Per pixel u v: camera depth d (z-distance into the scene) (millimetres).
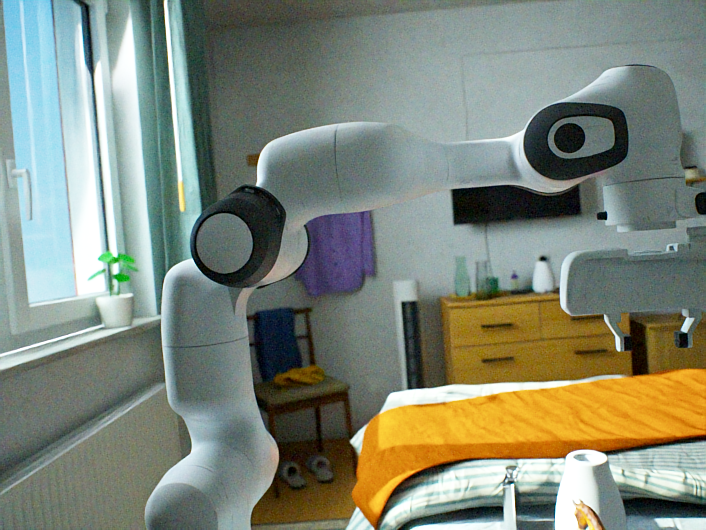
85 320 1847
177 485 648
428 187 729
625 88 614
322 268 3314
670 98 609
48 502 1236
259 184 684
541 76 3317
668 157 611
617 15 3298
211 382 702
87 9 2042
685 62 3299
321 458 2871
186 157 2148
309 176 665
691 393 1569
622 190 626
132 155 2173
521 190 3183
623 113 611
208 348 701
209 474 674
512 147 745
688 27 3292
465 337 2911
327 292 3324
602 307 646
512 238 3350
